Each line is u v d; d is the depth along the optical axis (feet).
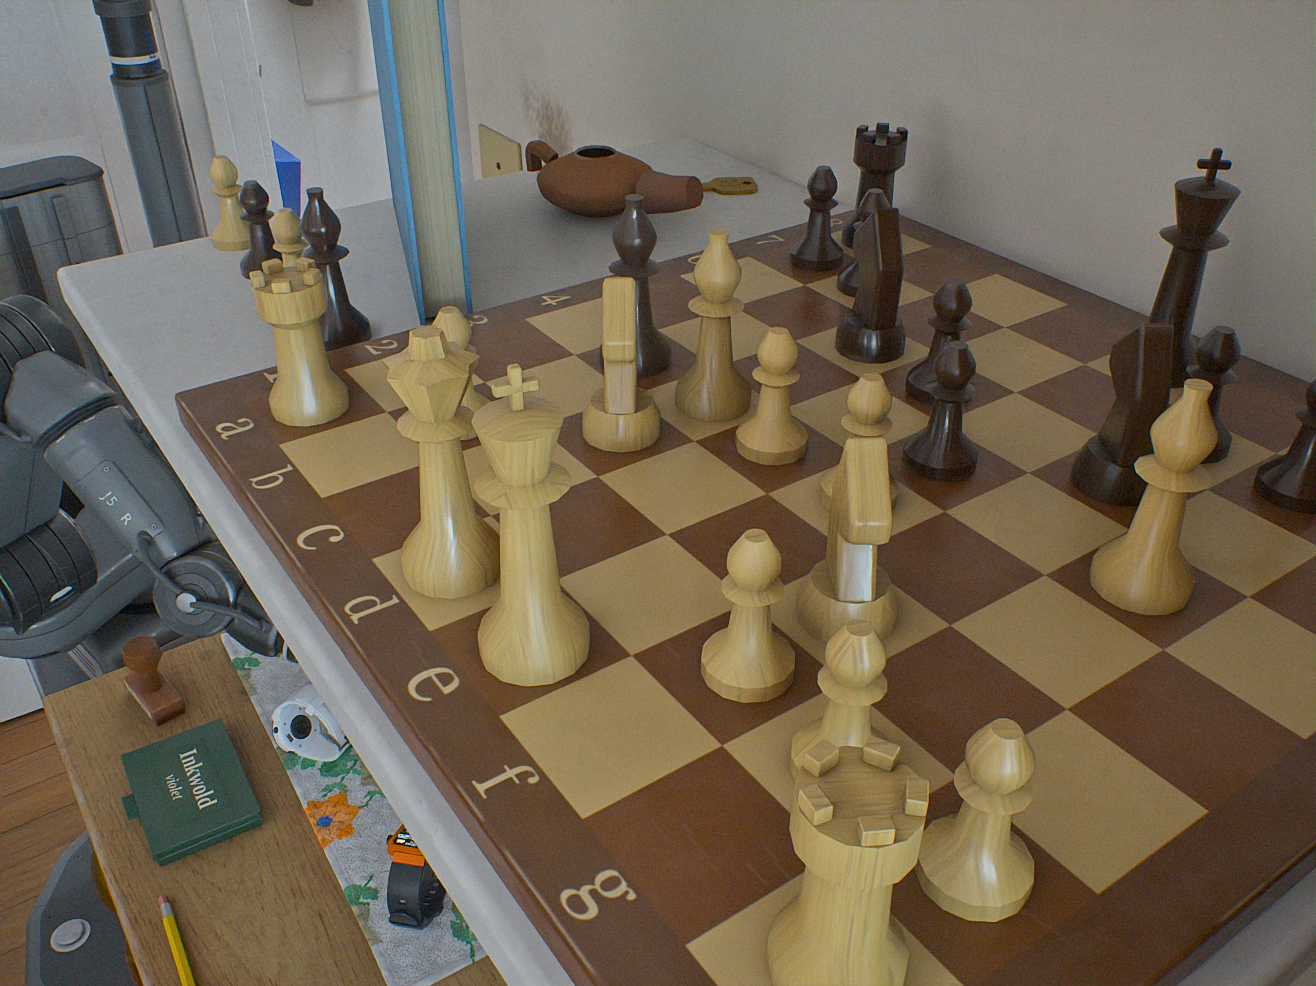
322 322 1.603
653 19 2.425
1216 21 1.459
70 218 3.641
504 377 1.454
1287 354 1.521
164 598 2.812
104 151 5.809
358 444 1.320
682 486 1.249
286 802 2.883
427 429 1.015
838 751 0.693
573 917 0.800
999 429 1.349
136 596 3.677
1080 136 1.673
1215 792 0.894
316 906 2.631
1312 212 1.436
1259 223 1.496
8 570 3.229
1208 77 1.490
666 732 0.946
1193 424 0.988
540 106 2.930
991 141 1.806
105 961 4.780
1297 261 1.471
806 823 0.666
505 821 0.870
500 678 0.997
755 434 1.284
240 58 6.112
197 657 3.328
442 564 1.077
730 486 1.249
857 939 0.711
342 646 1.075
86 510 3.822
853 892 0.689
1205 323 1.604
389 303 1.747
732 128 2.324
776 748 0.932
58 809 6.471
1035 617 1.067
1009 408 1.390
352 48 8.915
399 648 1.031
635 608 1.078
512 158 3.117
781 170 2.241
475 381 1.446
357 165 9.407
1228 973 0.816
